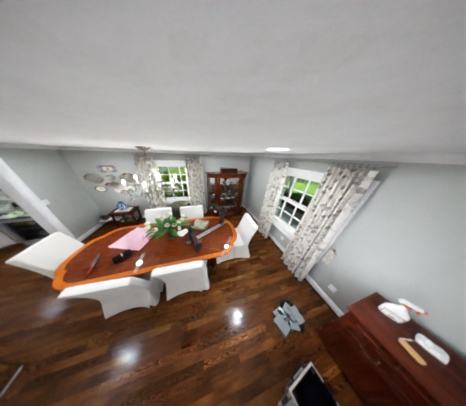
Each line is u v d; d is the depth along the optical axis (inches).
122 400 32.74
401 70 2.61
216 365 38.67
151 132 11.90
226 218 128.39
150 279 51.15
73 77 3.28
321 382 33.60
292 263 68.36
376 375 29.51
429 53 2.18
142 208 117.95
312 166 57.81
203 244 61.63
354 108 4.65
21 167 62.39
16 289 57.52
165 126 8.97
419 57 2.27
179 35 2.01
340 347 37.49
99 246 58.03
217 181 108.04
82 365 37.84
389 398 27.65
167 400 32.94
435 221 28.29
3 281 60.76
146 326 46.79
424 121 5.87
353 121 6.25
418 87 3.19
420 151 23.22
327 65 2.55
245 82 3.24
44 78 3.37
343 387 35.69
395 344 27.13
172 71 2.90
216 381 35.95
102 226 107.37
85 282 42.04
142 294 48.72
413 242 31.53
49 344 41.68
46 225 72.19
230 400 33.23
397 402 26.32
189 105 4.91
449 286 27.30
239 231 83.34
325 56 2.32
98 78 3.28
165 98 4.35
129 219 110.20
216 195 115.17
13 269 66.91
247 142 17.91
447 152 23.37
